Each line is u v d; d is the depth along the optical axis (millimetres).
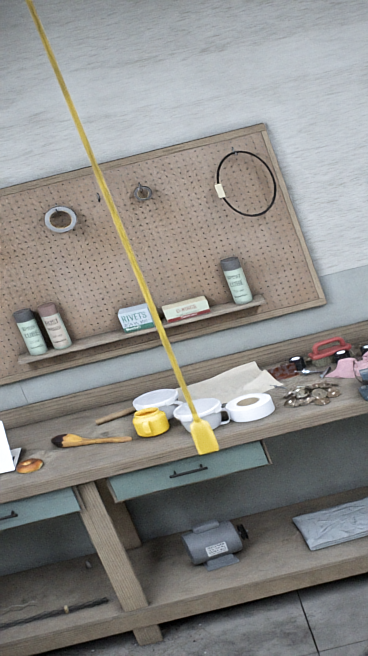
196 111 4760
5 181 4795
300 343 5070
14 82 4678
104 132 4761
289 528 5082
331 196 4903
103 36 4647
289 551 4893
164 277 4933
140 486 4537
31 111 4717
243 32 4677
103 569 5134
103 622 4746
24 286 4906
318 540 4867
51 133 4749
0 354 4989
